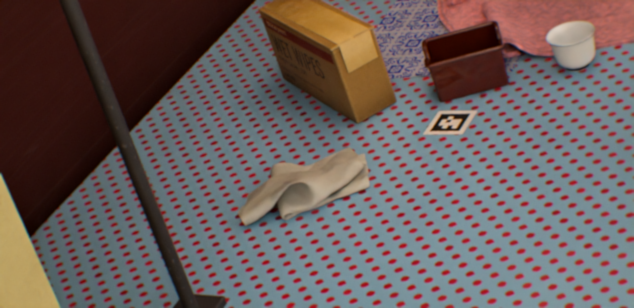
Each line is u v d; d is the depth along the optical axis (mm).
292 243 1983
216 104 2365
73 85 2321
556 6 2311
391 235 1935
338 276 1893
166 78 2515
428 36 2354
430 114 2158
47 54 2271
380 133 2153
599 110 2041
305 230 2000
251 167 2175
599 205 1861
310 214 2029
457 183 1991
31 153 2243
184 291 1876
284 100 2314
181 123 2345
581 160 1954
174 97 2425
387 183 2039
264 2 2629
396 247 1910
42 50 2261
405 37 2372
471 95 2170
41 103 2261
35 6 2248
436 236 1905
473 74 2153
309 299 1870
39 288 1482
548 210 1883
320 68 2203
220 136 2276
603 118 2022
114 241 2111
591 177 1916
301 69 2273
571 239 1820
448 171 2021
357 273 1887
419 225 1936
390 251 1906
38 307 1481
